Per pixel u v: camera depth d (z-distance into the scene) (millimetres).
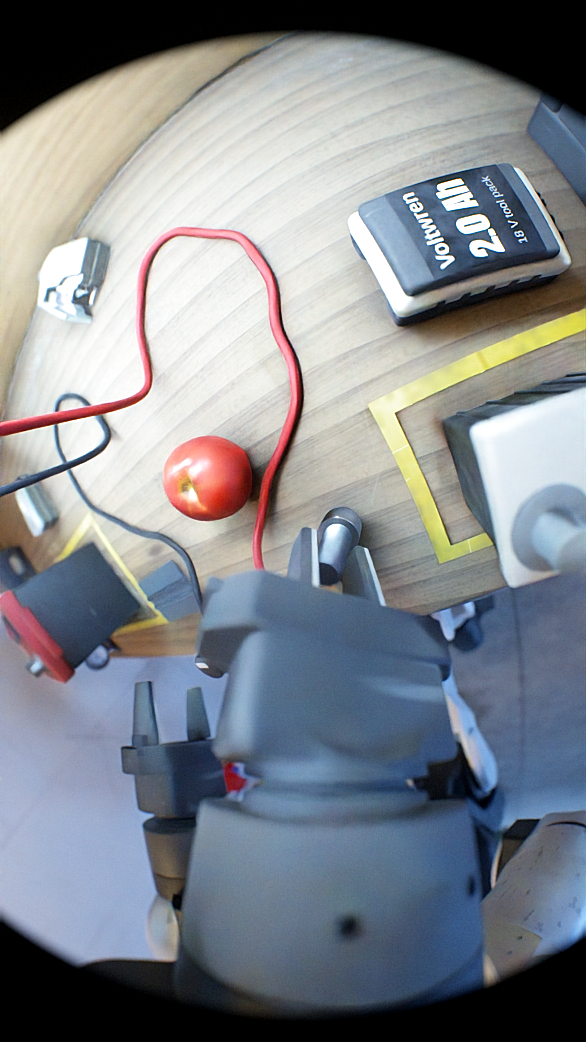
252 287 143
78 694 748
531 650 1187
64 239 133
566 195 51
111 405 146
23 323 189
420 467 169
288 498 207
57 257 124
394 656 93
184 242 133
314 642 87
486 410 115
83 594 284
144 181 105
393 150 72
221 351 169
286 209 110
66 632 246
